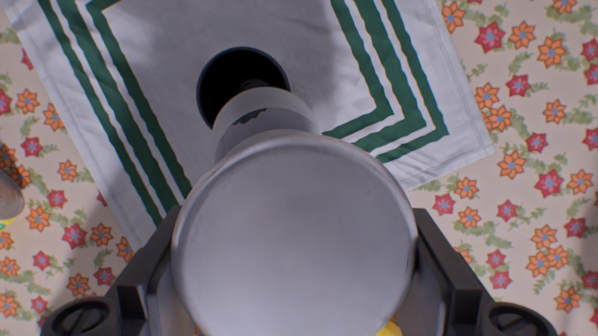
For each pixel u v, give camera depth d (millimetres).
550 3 375
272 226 86
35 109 412
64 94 407
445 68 387
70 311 75
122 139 411
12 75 408
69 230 429
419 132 397
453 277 80
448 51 384
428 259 88
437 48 384
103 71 402
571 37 378
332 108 397
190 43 394
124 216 423
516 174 399
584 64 381
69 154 417
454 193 405
